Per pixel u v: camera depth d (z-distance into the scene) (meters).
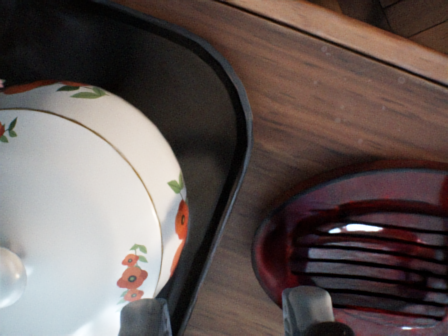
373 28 0.293
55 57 0.301
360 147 0.303
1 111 0.230
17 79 0.305
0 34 0.301
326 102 0.299
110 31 0.296
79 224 0.226
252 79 0.299
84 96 0.252
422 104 0.296
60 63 0.302
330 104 0.299
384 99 0.297
